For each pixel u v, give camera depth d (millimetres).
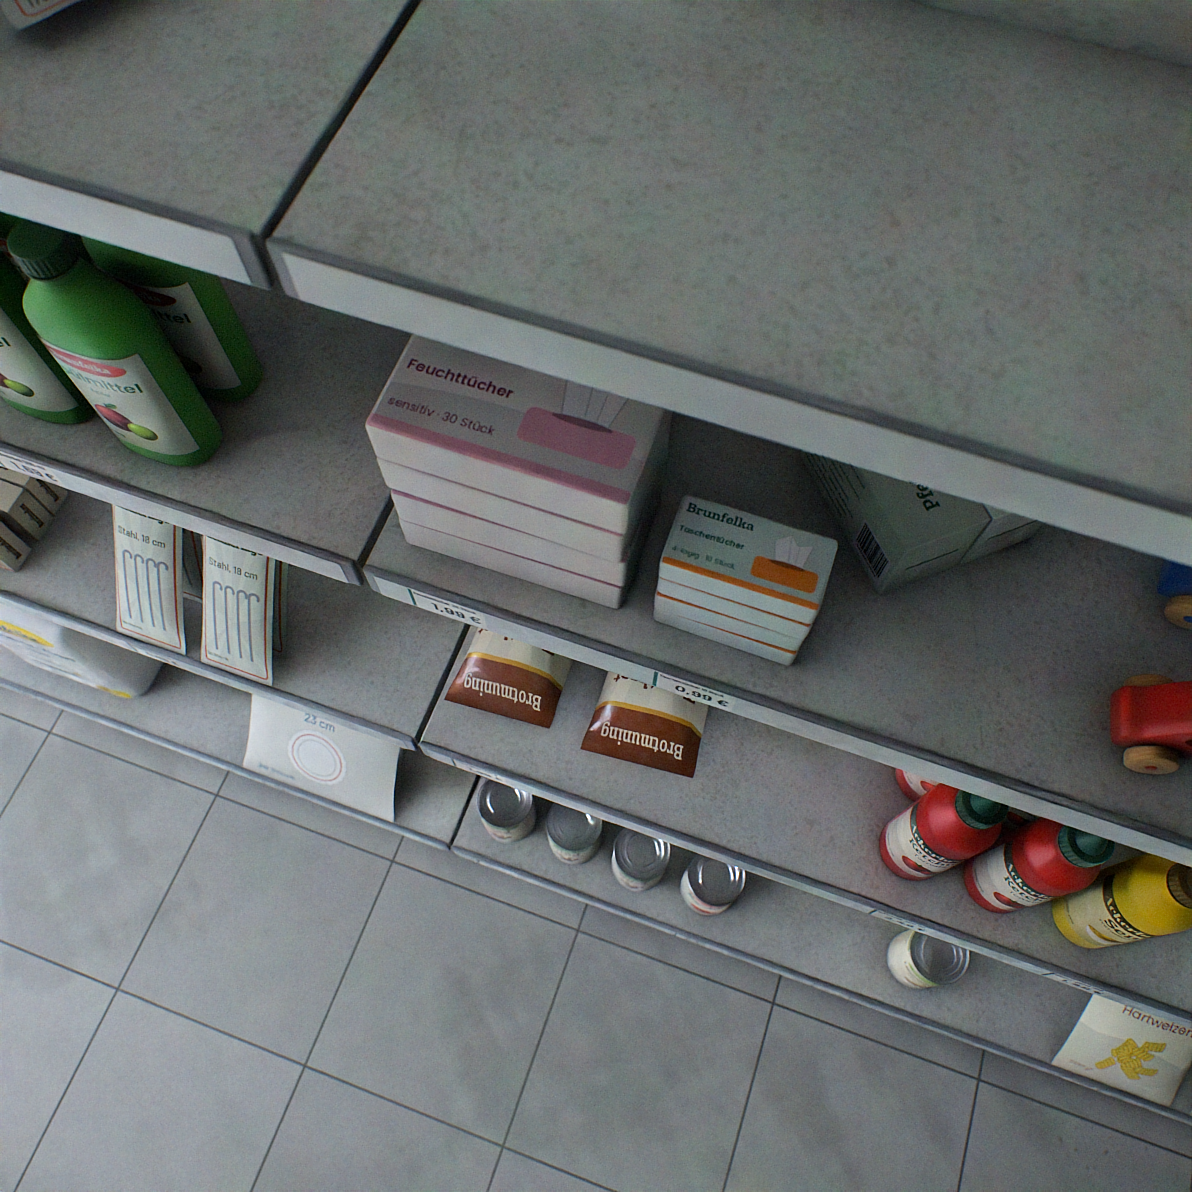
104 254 677
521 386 629
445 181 512
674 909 1387
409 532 741
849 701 715
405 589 753
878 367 467
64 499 1185
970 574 756
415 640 1117
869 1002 1338
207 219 497
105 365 668
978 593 750
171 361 701
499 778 1070
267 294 859
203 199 506
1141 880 850
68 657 1325
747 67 547
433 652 1111
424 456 626
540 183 512
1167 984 977
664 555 649
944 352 471
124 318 650
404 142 523
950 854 882
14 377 746
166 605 1069
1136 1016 1236
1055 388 463
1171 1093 1283
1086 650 732
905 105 536
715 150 522
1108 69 549
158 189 509
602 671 1104
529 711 1013
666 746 995
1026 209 507
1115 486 438
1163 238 500
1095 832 707
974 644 733
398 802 1444
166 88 538
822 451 484
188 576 1100
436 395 626
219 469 789
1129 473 445
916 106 536
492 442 612
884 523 698
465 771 1463
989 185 513
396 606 1134
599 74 544
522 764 1061
